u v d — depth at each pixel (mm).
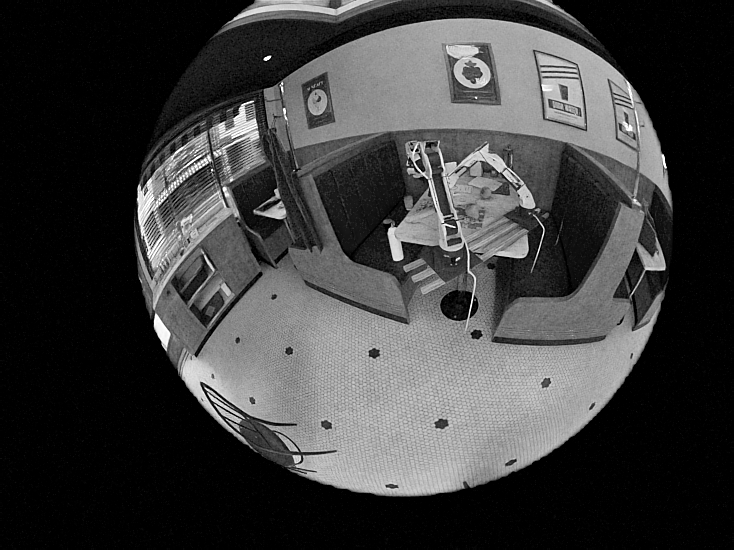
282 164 881
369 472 332
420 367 1095
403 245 1447
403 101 1610
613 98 543
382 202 1720
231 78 946
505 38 871
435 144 732
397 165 1903
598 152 997
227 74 793
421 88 1478
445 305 1485
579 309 712
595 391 339
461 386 922
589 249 705
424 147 734
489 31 886
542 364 860
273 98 2058
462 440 557
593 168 742
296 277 1954
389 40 1252
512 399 726
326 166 1203
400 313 1342
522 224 937
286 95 1984
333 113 1922
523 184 868
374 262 1336
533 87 1060
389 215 1824
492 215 1092
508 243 856
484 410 724
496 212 1112
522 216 958
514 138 1390
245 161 1944
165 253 806
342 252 1253
